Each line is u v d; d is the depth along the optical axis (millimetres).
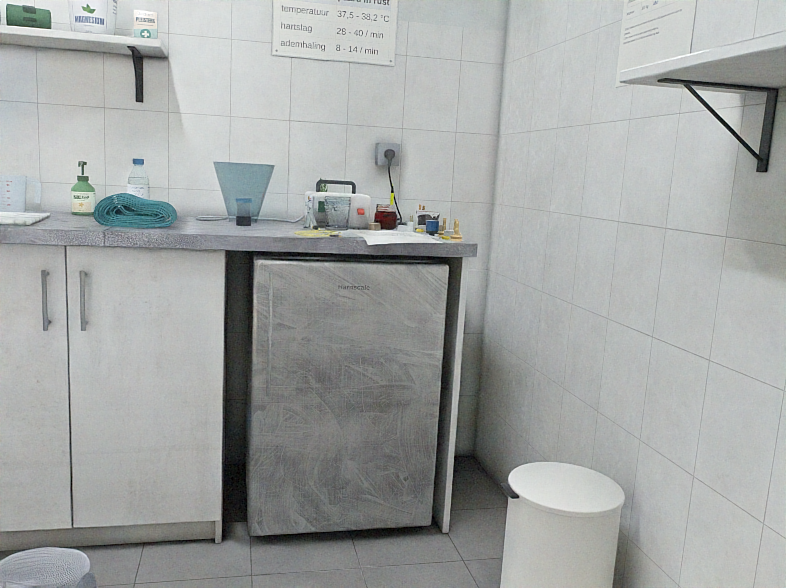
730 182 1363
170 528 2029
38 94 2231
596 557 1495
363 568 1949
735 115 1352
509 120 2472
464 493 2448
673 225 1538
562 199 2062
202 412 1939
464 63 2502
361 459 2033
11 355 1807
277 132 2408
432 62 2477
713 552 1394
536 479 1572
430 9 2443
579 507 1474
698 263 1453
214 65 2326
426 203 2564
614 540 1527
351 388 1987
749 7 1320
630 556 1682
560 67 2088
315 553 2012
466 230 2615
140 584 1819
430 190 2558
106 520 1936
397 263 1958
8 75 2204
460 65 2500
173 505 1969
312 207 2158
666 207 1564
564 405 2029
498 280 2551
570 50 2027
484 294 2676
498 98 2551
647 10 1644
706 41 1439
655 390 1593
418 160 2529
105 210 1873
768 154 1262
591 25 1909
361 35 2404
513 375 2400
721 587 1369
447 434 2133
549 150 2153
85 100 2263
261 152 2408
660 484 1569
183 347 1896
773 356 1247
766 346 1264
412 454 2064
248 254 2461
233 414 2552
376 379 1998
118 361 1867
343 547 2053
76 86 2250
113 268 1822
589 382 1889
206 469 1971
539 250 2212
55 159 2275
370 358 1983
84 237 1756
